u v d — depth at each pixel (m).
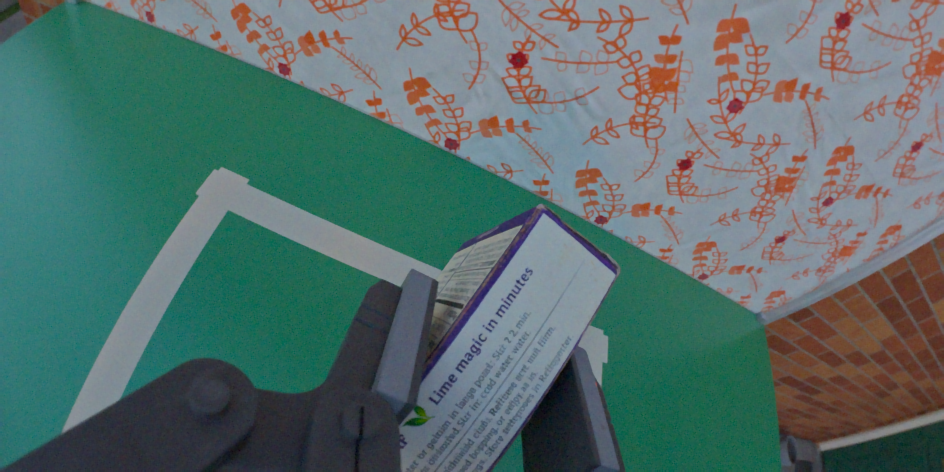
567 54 0.388
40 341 0.222
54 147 0.309
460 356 0.072
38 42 0.353
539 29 0.374
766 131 0.376
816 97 0.317
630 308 0.529
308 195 0.423
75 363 0.232
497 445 0.070
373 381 0.057
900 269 0.538
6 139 0.279
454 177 0.526
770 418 0.533
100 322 0.261
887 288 0.595
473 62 0.426
